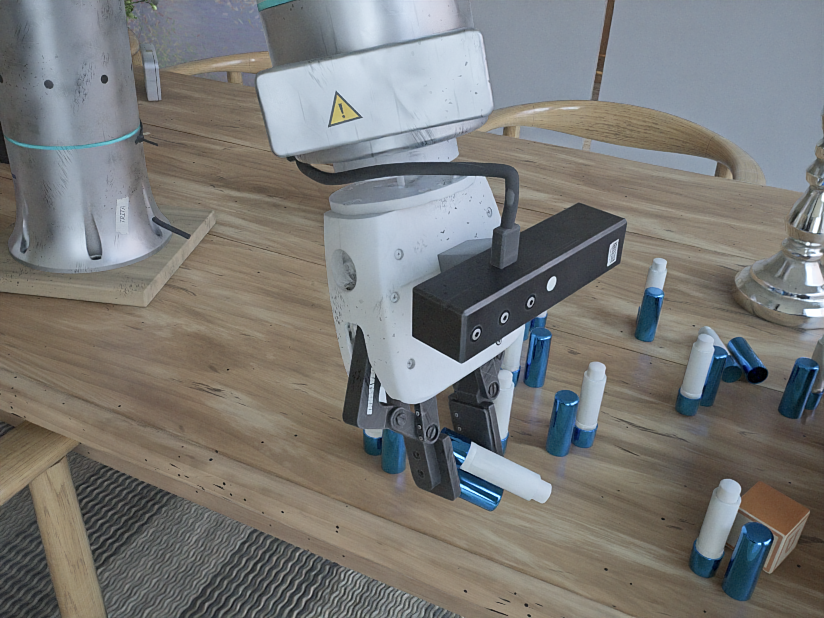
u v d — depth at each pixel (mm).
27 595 1343
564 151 1194
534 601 478
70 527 707
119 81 718
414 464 429
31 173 723
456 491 427
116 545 1444
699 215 1004
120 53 712
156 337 696
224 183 1014
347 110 319
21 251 764
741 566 468
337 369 668
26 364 651
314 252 857
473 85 316
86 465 1621
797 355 727
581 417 585
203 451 574
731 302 809
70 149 711
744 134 2696
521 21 2849
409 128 321
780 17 2495
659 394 661
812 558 512
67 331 696
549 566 495
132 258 773
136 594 1354
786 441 616
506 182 318
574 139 2960
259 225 909
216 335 704
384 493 543
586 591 479
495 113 1552
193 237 839
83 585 746
